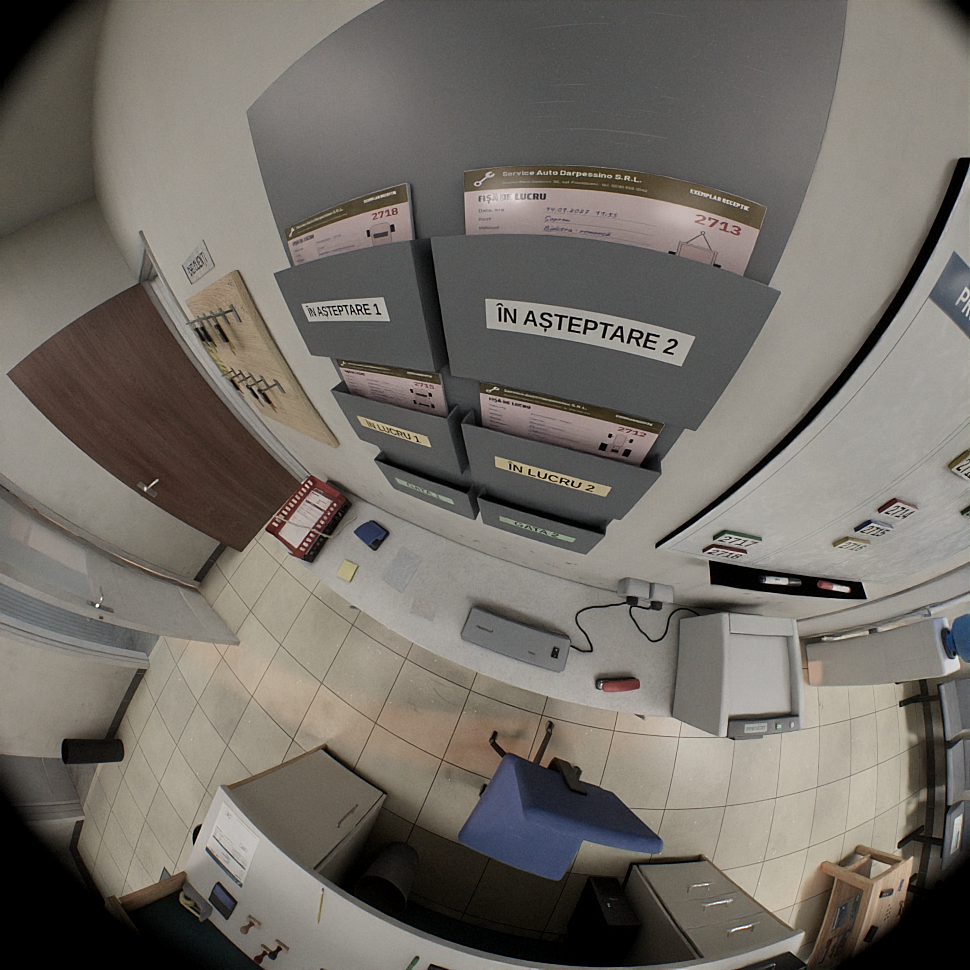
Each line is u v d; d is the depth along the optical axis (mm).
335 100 81
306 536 771
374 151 117
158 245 237
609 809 270
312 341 270
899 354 68
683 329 134
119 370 456
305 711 753
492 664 621
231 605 1071
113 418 463
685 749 653
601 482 281
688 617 682
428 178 131
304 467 1185
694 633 570
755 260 103
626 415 233
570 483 302
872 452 122
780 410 165
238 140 95
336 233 174
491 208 137
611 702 518
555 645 610
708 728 314
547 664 570
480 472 360
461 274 158
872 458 124
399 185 135
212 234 201
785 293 107
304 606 1212
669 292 122
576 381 195
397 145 113
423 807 499
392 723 819
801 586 311
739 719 295
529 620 725
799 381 140
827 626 624
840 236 62
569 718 884
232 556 1336
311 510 910
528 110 85
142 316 501
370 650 1099
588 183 109
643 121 73
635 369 169
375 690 937
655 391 175
